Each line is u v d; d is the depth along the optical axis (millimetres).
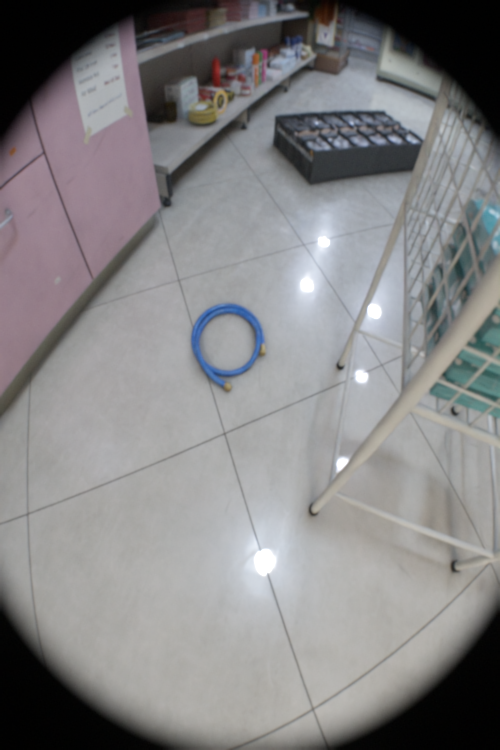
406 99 2713
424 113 2517
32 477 739
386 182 1625
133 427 828
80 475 752
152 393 884
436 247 1329
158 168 1279
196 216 1352
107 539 680
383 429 363
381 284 1167
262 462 793
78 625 582
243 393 896
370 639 595
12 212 632
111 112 813
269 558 679
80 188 811
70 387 883
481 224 264
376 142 1559
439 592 638
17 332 753
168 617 608
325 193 1507
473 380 288
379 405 892
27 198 660
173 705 522
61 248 817
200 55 1775
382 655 577
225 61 2073
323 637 598
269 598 637
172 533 697
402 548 692
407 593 641
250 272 1169
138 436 815
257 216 1367
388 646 586
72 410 845
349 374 742
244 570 664
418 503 748
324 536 706
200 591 638
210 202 1416
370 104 2434
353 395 906
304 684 553
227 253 1222
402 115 2367
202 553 678
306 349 988
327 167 1506
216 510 728
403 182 1647
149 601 621
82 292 952
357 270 1203
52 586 615
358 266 1216
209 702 530
